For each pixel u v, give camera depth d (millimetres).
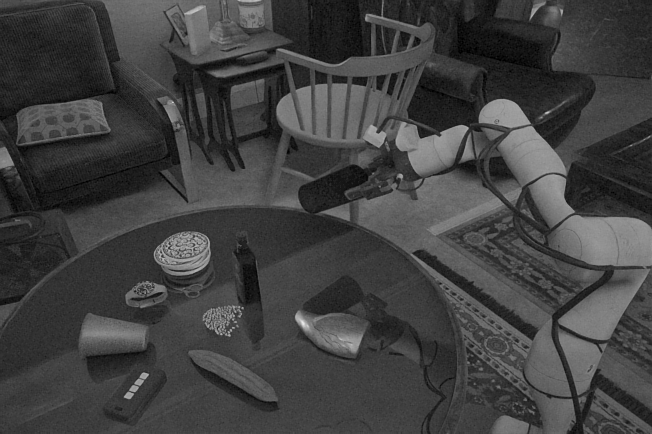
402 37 2618
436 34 2784
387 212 2481
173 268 1150
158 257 1164
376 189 1036
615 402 1660
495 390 1699
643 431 1581
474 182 2675
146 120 2427
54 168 2082
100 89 2534
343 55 3185
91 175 2168
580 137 3033
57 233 1915
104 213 2501
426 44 1893
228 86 2476
